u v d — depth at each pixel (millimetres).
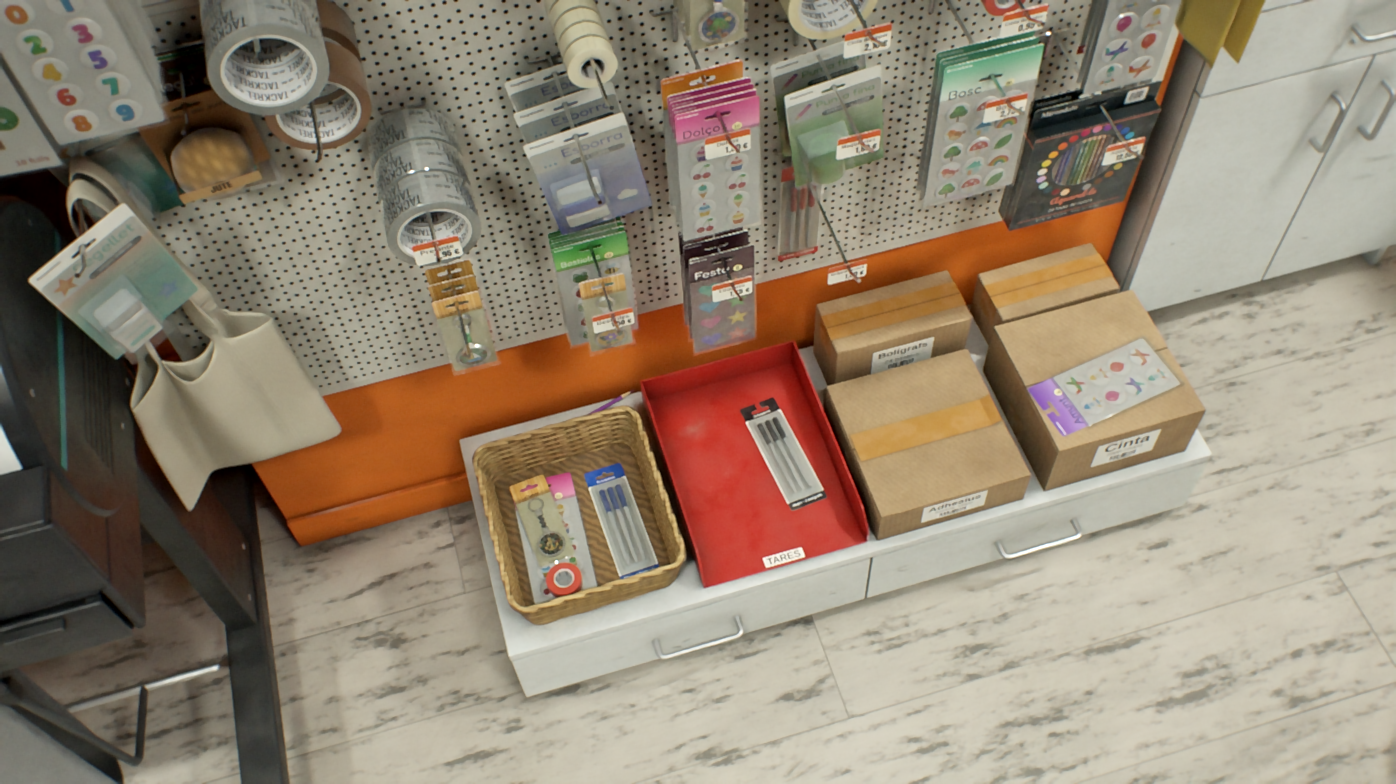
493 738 2052
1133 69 1569
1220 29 1547
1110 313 2054
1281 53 1870
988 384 2135
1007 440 1989
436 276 1616
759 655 2109
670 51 1572
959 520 2002
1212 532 2194
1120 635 2102
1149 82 1682
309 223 1630
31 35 1091
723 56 1602
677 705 2069
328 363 1854
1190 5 1591
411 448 2130
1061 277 2122
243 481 2173
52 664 2151
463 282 1598
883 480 1960
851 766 2005
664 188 1761
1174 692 2047
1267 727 2011
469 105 1585
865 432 2005
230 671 1991
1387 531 2182
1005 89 1537
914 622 2129
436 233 1515
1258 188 2130
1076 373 1994
